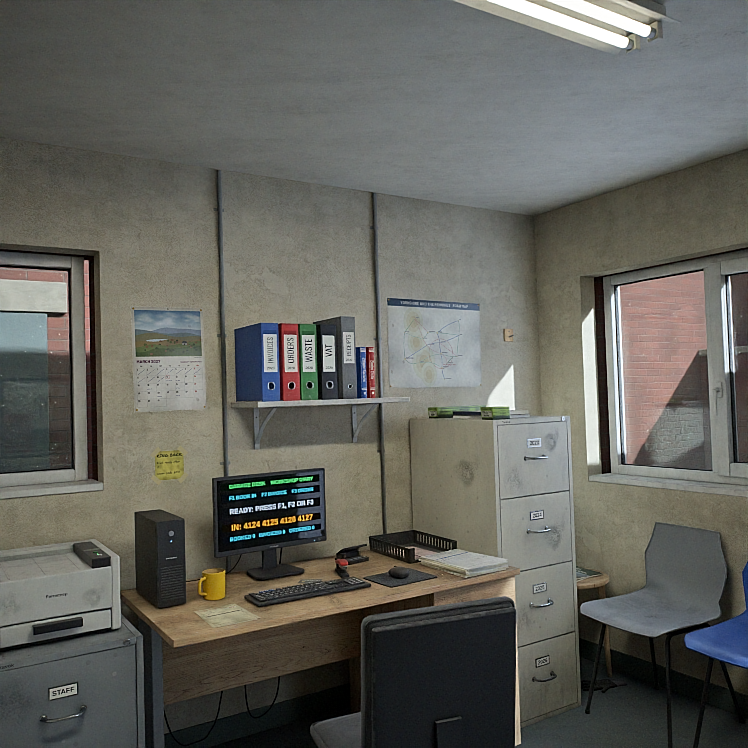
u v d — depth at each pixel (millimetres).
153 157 2980
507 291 4034
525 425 3180
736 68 2314
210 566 3059
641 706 3265
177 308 3029
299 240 3352
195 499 3037
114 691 2216
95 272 2941
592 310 3930
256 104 2479
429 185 3499
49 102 2410
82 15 1880
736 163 3140
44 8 1841
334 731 2104
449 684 1816
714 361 3368
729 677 3076
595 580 3552
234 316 3165
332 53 2129
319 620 3011
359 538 3454
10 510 2665
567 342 3966
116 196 2918
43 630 2175
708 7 1936
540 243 4130
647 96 2514
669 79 2381
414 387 3662
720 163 3203
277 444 3248
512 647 1875
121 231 2923
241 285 3189
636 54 2196
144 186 2980
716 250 3274
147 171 2989
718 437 3355
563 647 3245
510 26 2004
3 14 1863
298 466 3299
